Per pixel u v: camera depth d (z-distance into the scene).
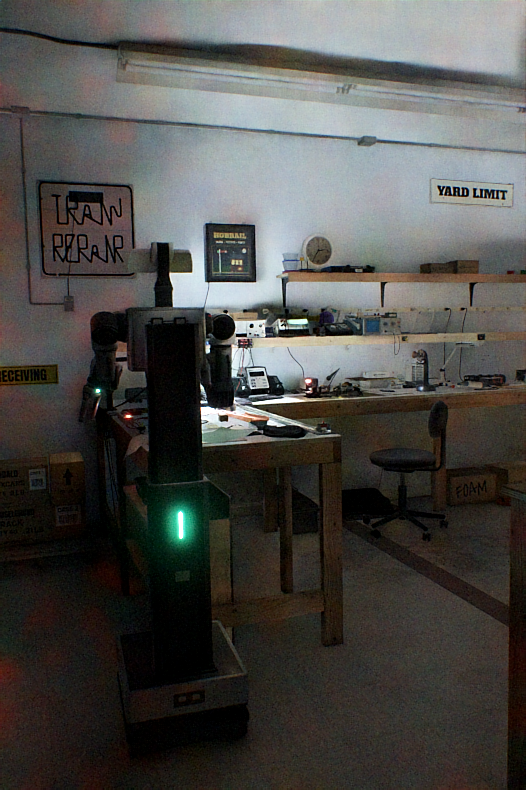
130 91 3.888
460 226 5.375
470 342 5.492
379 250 5.154
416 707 2.410
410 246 5.240
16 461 4.242
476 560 3.913
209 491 3.061
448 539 4.310
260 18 3.014
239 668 2.226
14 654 2.875
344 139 4.877
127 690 2.105
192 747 2.205
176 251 2.287
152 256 2.247
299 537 4.416
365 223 5.097
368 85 3.549
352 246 5.076
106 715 2.401
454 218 5.351
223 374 2.370
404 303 5.262
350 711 2.394
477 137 4.982
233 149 4.715
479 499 5.180
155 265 2.294
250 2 2.865
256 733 2.275
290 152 4.856
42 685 2.616
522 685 1.867
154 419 2.114
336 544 2.862
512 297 5.594
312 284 4.993
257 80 3.535
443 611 3.220
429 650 2.834
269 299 4.891
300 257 4.689
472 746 2.180
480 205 5.416
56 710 2.439
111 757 2.162
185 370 2.126
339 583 2.882
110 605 3.373
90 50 3.315
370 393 4.616
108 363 2.312
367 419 5.234
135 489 3.360
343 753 2.158
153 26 3.070
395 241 5.193
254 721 2.345
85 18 2.979
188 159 4.617
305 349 5.015
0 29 3.038
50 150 4.321
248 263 4.748
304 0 2.857
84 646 2.936
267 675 2.656
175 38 3.200
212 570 2.728
